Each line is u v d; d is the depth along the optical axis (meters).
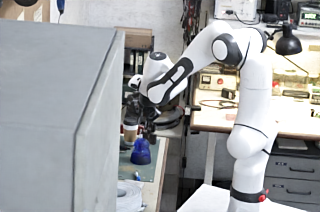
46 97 1.446
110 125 1.710
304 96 4.522
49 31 1.810
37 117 1.361
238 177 2.917
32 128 1.319
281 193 4.374
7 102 1.413
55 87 1.495
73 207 1.368
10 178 1.352
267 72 2.778
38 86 1.494
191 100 4.872
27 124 1.332
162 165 3.291
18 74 1.545
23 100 1.426
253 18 4.366
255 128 2.805
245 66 2.784
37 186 1.354
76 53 1.682
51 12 3.500
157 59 3.103
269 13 4.383
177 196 4.943
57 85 1.505
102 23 4.731
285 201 4.393
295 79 4.768
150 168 3.252
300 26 4.336
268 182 4.355
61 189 1.354
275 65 4.761
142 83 3.188
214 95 4.485
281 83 4.736
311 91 4.428
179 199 4.939
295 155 4.307
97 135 1.481
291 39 4.182
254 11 4.353
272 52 4.733
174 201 4.484
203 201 3.138
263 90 2.787
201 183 5.062
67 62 1.627
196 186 5.072
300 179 4.341
